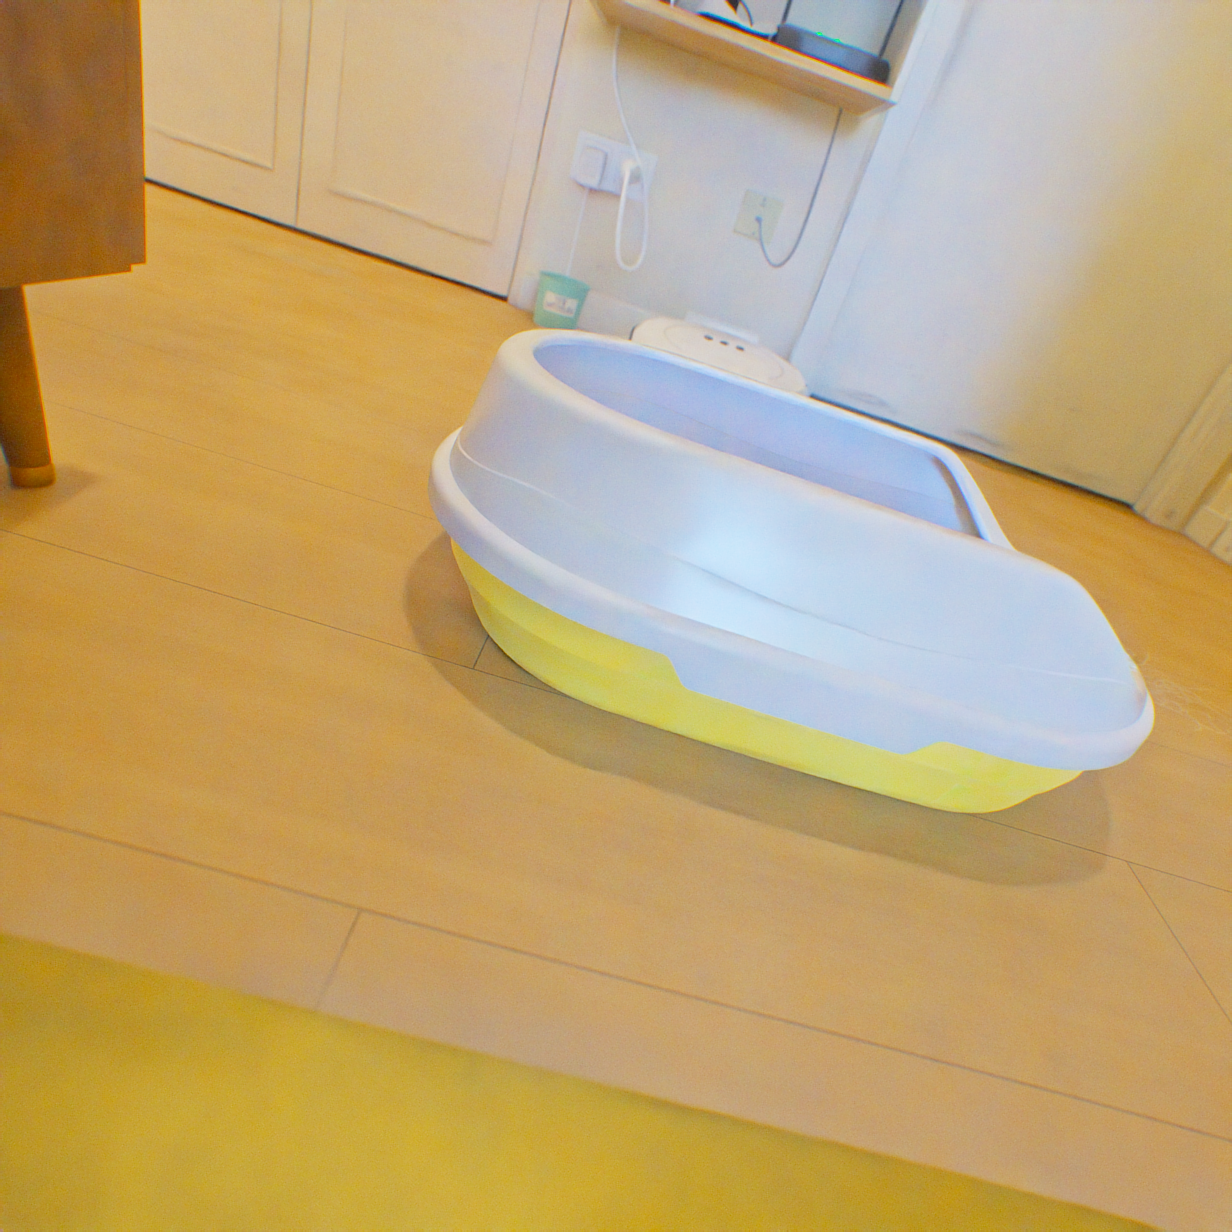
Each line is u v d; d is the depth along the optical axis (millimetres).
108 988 273
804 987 366
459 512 467
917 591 433
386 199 1491
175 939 297
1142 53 1341
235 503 585
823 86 1203
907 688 441
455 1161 259
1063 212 1464
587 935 355
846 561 430
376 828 370
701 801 457
